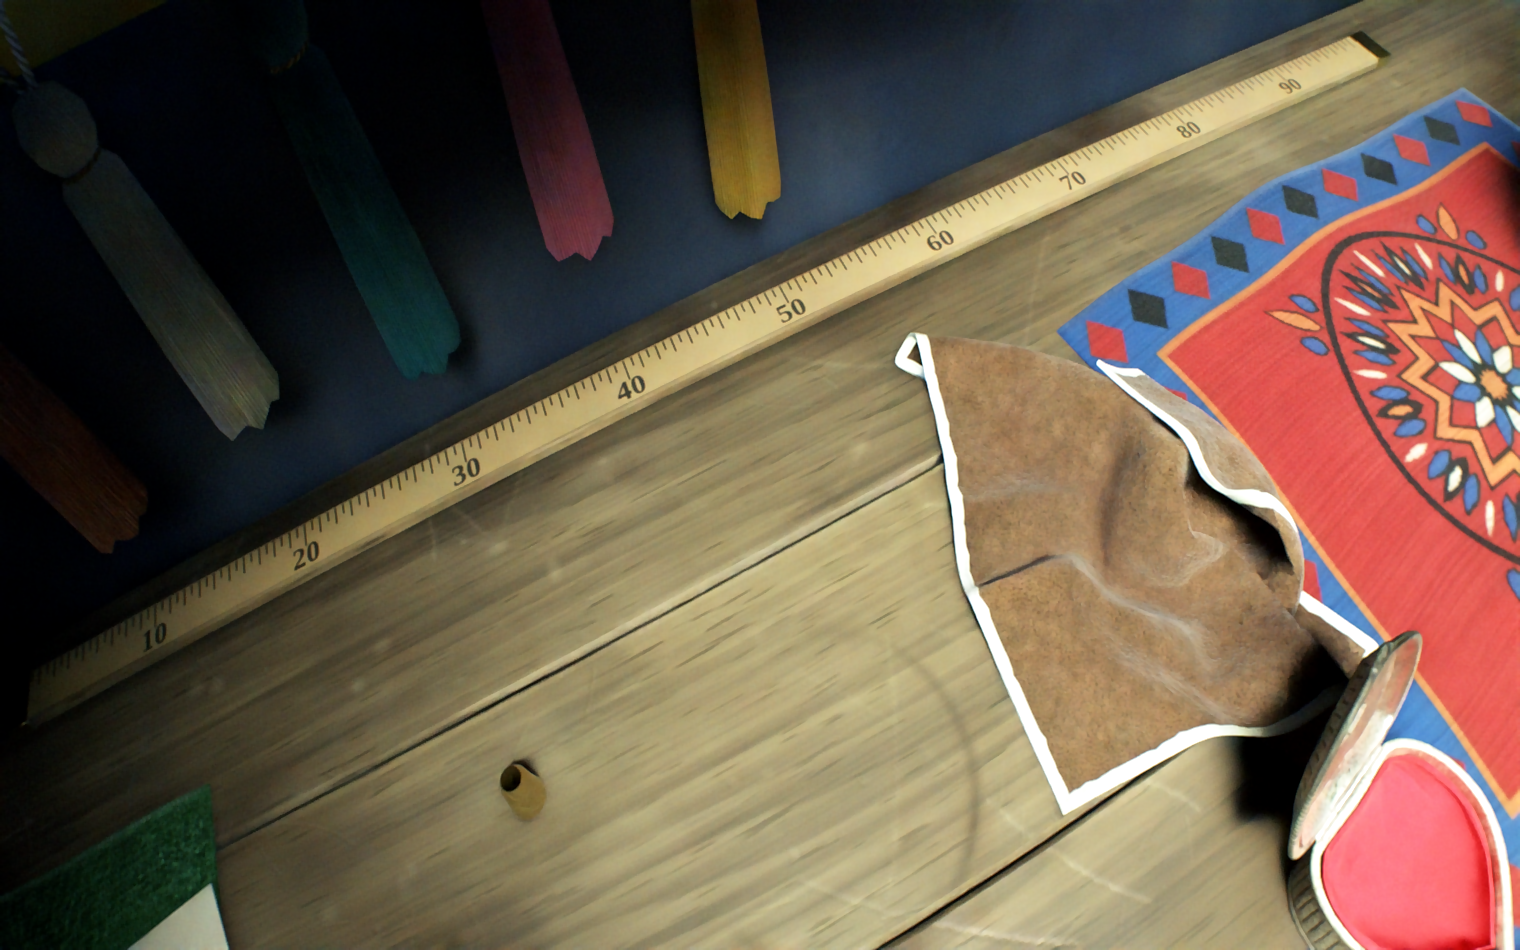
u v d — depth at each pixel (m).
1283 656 0.336
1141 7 0.534
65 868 0.384
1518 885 0.313
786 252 0.533
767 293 0.508
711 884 0.359
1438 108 0.545
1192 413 0.416
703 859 0.364
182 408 0.418
